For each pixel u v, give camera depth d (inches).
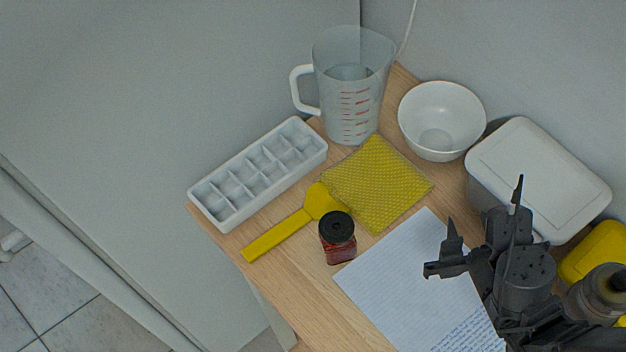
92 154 25.64
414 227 30.15
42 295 64.09
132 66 23.67
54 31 20.23
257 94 30.67
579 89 25.35
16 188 24.18
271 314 46.24
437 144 32.00
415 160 31.80
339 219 27.04
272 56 29.28
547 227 26.17
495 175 27.14
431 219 30.38
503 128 28.20
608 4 21.49
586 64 24.14
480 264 22.71
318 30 30.32
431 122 32.26
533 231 26.43
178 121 27.95
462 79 31.35
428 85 30.71
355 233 29.93
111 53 22.51
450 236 24.12
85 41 21.35
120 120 25.33
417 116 31.84
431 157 29.89
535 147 27.79
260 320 56.72
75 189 26.48
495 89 29.76
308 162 30.00
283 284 28.68
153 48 23.74
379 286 28.80
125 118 25.45
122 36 22.30
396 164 30.94
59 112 22.83
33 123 22.36
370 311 28.28
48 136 23.30
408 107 30.91
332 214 27.10
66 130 23.70
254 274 28.83
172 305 41.47
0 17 18.62
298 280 28.80
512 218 20.05
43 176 24.62
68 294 64.25
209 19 24.68
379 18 33.60
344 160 31.27
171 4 22.79
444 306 28.53
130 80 24.12
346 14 30.98
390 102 33.27
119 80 23.72
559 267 27.35
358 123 29.89
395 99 33.36
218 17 24.95
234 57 27.42
